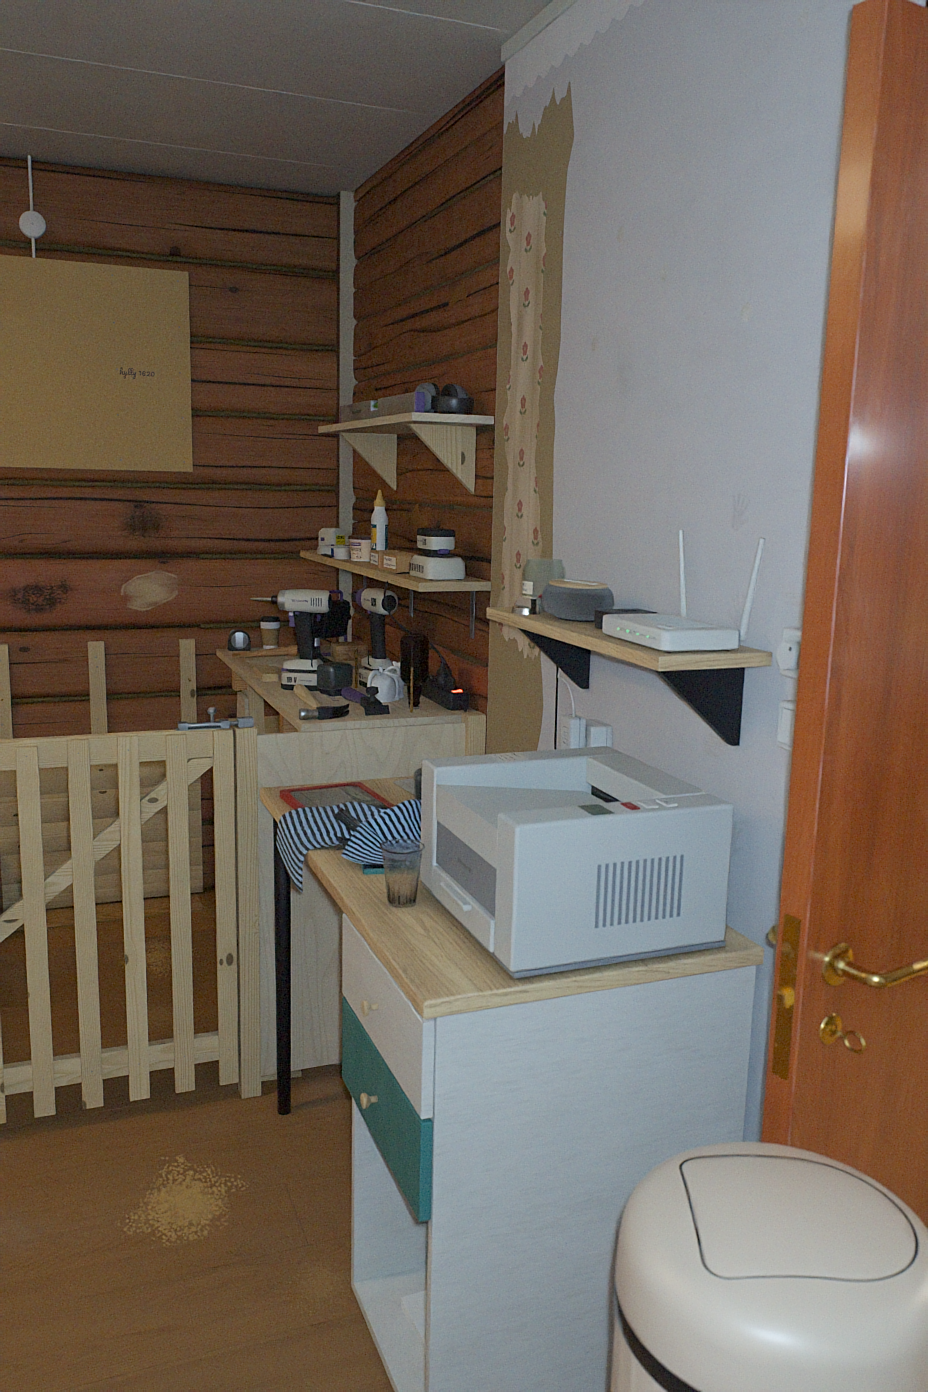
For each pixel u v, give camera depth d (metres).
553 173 2.132
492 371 2.558
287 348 3.577
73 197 3.252
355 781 2.423
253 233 3.455
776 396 1.540
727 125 1.615
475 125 2.580
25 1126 2.393
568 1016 1.494
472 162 2.605
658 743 1.874
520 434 2.327
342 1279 1.958
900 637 1.198
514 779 1.756
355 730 2.474
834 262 1.095
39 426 3.318
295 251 3.512
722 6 1.613
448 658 2.919
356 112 2.747
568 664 2.067
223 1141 2.357
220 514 3.574
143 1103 2.492
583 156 2.020
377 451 3.195
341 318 3.563
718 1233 1.005
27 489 3.355
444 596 2.921
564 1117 1.522
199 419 3.503
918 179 1.090
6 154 3.185
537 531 2.272
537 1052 1.486
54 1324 1.838
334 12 2.164
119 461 3.419
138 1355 1.778
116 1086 2.559
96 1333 1.821
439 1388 1.527
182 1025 2.430
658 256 1.803
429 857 1.743
